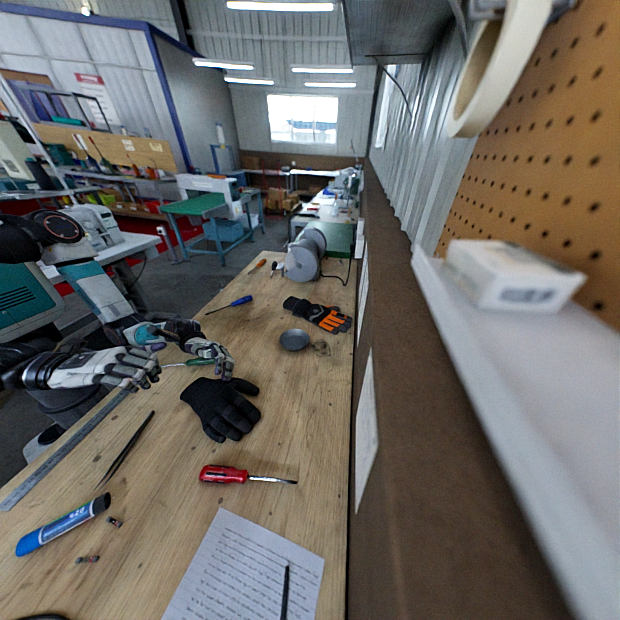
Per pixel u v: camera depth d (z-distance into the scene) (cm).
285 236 450.6
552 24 25.4
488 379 10.5
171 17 660.9
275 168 791.7
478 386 11.3
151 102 519.3
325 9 269.5
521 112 27.2
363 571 27.4
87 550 41.7
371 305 44.1
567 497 7.1
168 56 504.2
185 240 402.7
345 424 58.4
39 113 571.6
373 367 32.9
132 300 218.0
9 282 64.7
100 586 38.8
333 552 41.3
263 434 55.8
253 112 731.5
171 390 65.0
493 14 25.6
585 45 21.1
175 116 525.4
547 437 9.5
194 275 300.1
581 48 21.4
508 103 29.9
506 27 22.4
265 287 113.9
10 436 138.8
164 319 224.0
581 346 14.0
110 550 41.5
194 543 41.8
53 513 45.4
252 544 41.7
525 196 24.1
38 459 52.2
